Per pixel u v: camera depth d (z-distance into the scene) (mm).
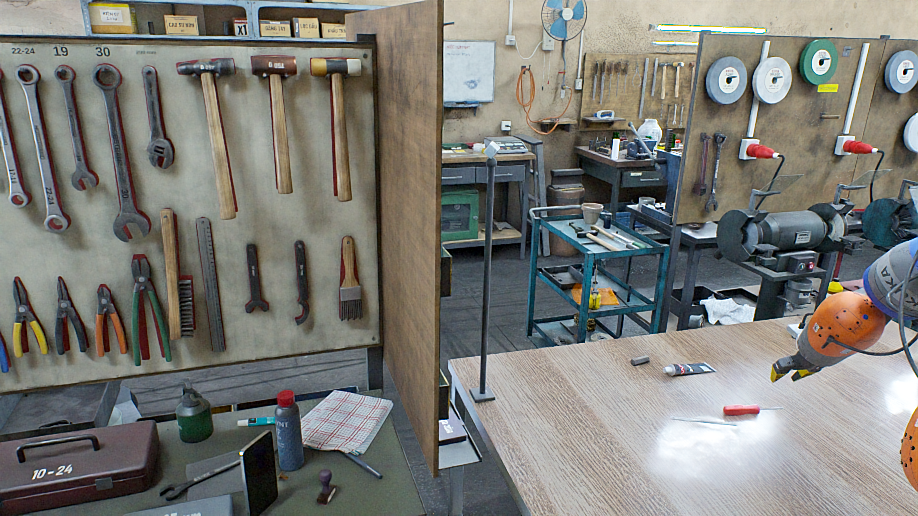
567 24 4859
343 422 1424
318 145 1339
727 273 4956
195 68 1192
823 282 3363
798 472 1465
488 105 5114
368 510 1180
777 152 2944
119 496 1198
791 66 2804
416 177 1074
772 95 2754
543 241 5155
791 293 2670
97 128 1196
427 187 1008
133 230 1278
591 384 1818
